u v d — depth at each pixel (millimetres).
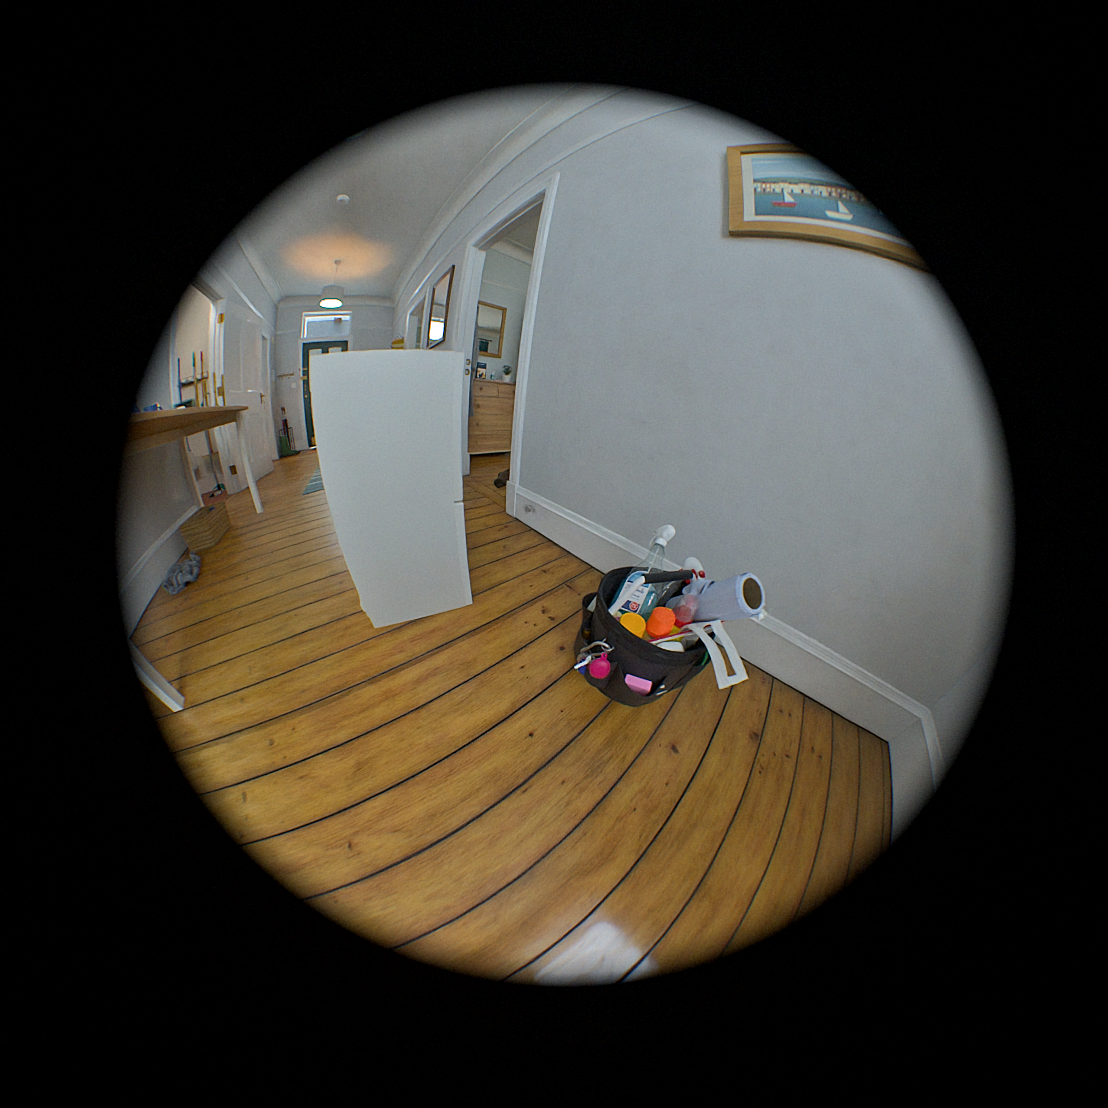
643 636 497
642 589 587
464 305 1373
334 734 322
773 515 565
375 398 396
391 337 3325
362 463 441
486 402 2414
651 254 516
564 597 910
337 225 732
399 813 239
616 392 814
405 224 1126
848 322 247
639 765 408
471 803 301
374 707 421
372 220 889
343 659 498
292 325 1862
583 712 528
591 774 390
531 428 1187
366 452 436
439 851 198
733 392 549
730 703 542
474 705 502
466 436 1962
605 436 905
